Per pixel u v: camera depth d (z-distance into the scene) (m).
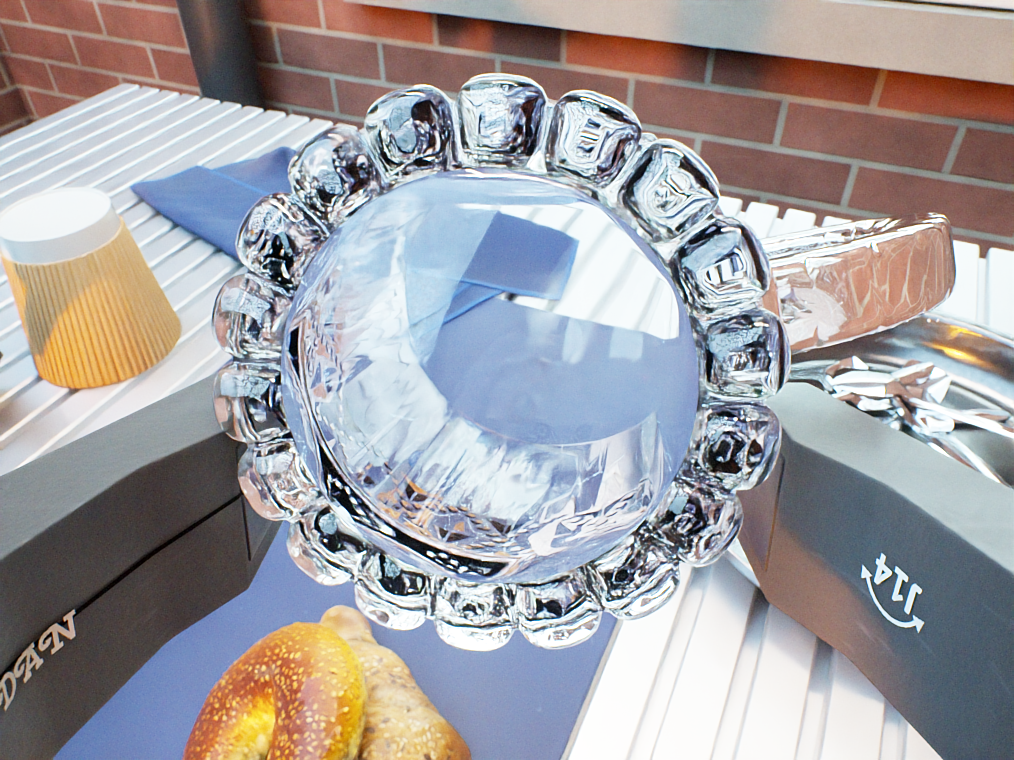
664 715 0.361
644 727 0.368
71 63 1.695
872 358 0.547
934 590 0.084
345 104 1.433
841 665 0.377
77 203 0.527
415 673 0.376
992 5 0.903
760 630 0.405
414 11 1.260
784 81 1.075
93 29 1.604
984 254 1.094
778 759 0.344
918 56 0.948
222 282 0.659
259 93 1.432
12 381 0.554
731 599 0.406
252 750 0.314
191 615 0.103
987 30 0.902
